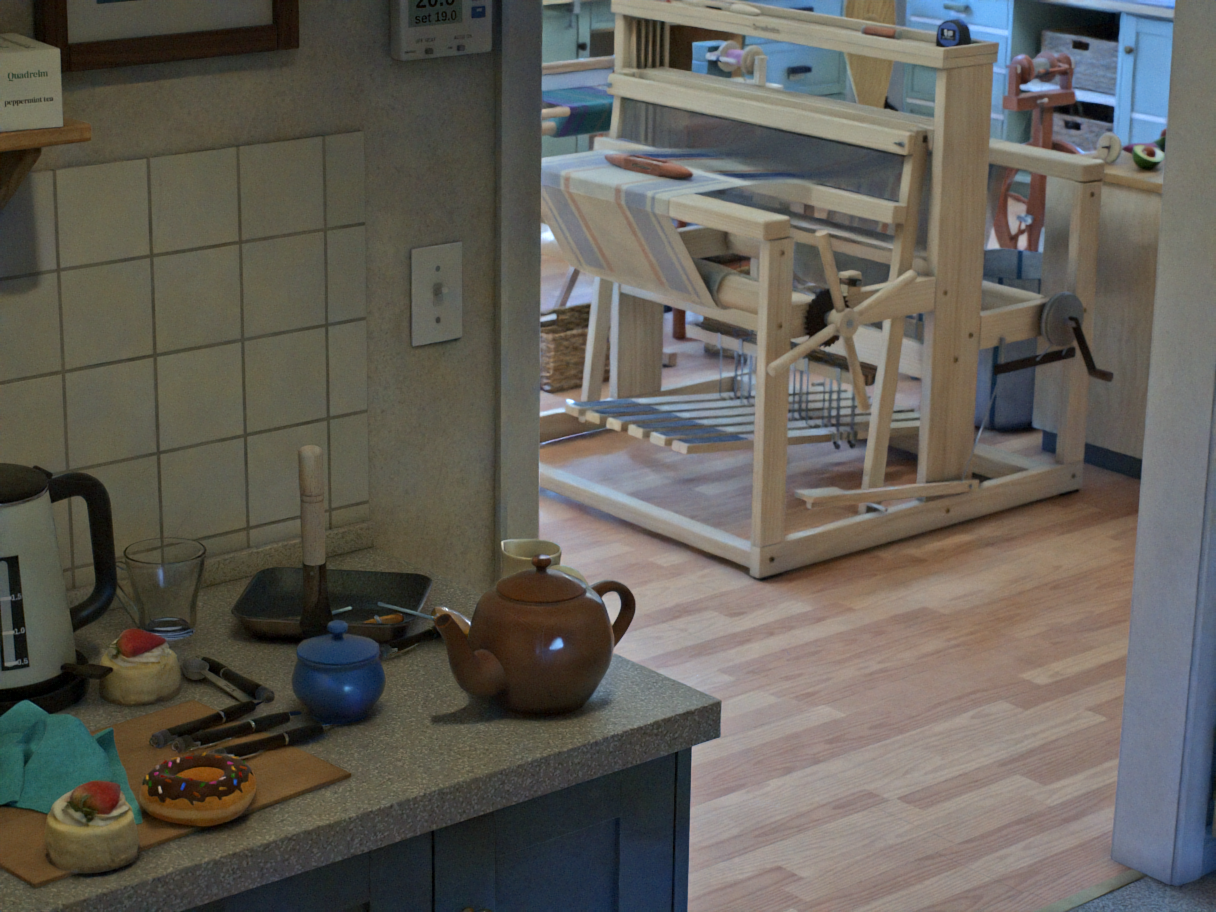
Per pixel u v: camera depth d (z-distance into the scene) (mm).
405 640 2690
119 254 2714
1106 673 5136
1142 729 4234
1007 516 6066
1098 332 6343
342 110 2860
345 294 2911
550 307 7921
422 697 2579
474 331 3051
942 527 5984
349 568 2936
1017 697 5013
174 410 2803
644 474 6336
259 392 2868
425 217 2967
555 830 2536
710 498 6165
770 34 5993
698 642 5271
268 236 2828
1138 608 4196
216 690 2587
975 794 4583
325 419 2934
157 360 2774
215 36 2710
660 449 6535
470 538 3121
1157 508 4130
